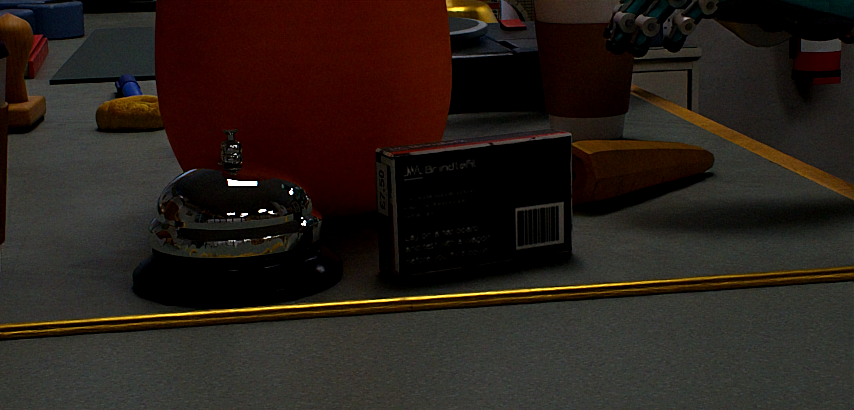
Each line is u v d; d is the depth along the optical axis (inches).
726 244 25.56
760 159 32.96
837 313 21.42
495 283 23.53
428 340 20.73
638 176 29.14
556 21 34.67
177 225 23.11
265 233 22.92
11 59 39.86
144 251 26.27
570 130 35.36
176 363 20.05
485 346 20.39
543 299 22.41
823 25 27.82
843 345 19.98
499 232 24.54
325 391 18.77
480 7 54.11
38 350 20.79
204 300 22.67
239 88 26.64
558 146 24.76
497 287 23.30
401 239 23.75
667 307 21.96
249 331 21.39
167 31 27.61
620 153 28.73
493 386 18.78
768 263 24.25
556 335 20.78
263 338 21.04
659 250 25.29
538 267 24.42
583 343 20.39
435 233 24.01
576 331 20.94
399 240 23.74
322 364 19.83
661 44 158.61
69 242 27.11
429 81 27.80
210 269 22.90
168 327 21.66
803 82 190.92
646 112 39.88
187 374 19.58
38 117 40.67
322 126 26.71
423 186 23.75
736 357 19.62
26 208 30.12
